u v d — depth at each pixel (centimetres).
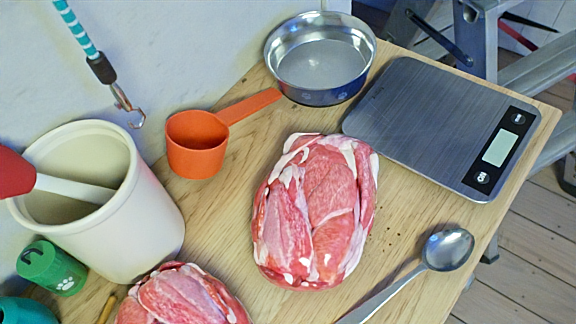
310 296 48.5
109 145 47.2
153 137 58.6
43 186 42.7
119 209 40.4
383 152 55.3
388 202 53.7
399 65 62.9
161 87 55.5
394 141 56.0
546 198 142.0
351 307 47.4
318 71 66.0
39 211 44.1
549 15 156.4
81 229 38.7
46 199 45.9
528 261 131.9
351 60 66.5
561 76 101.8
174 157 54.0
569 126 121.6
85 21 43.1
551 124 57.1
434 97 59.1
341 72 65.4
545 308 124.3
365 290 48.2
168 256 51.0
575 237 134.2
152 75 53.4
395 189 54.5
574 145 118.4
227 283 50.4
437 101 58.7
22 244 49.7
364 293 48.1
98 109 49.3
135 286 47.3
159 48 52.2
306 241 46.1
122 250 44.4
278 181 50.9
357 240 47.1
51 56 42.0
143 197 43.2
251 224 50.0
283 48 67.9
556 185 144.1
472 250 47.7
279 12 68.2
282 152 59.5
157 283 45.4
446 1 119.4
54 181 43.7
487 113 56.7
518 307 125.2
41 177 42.7
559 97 162.8
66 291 49.8
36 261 46.1
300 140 53.8
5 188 39.4
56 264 46.5
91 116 49.0
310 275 45.7
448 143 54.9
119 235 42.5
